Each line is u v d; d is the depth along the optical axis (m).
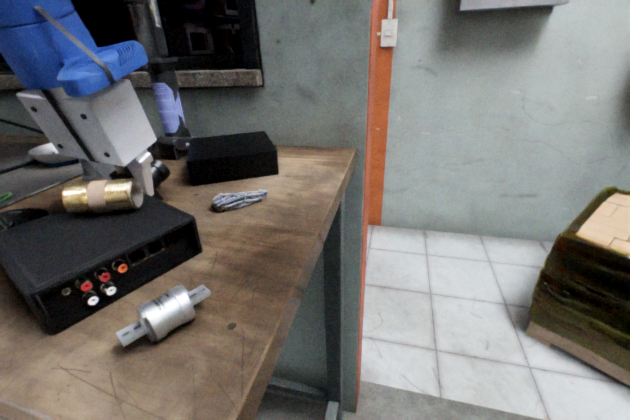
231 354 0.221
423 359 1.206
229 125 0.687
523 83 1.536
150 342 0.232
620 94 1.460
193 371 0.210
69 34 0.271
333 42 0.562
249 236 0.356
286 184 0.484
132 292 0.281
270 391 1.108
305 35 0.568
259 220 0.388
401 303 1.466
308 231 0.361
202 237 0.358
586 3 1.351
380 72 1.674
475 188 1.820
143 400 0.194
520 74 1.523
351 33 0.548
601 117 1.518
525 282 1.557
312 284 0.833
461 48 1.536
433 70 1.608
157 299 0.233
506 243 1.853
